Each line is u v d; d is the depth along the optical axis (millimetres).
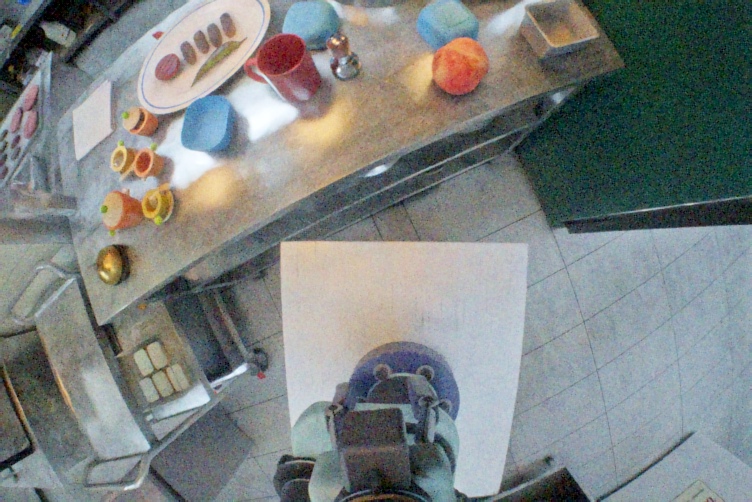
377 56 472
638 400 1347
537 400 1385
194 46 484
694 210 504
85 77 718
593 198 917
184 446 1112
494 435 462
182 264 514
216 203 503
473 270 450
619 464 1373
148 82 482
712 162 404
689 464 1122
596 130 745
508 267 446
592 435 1375
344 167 486
